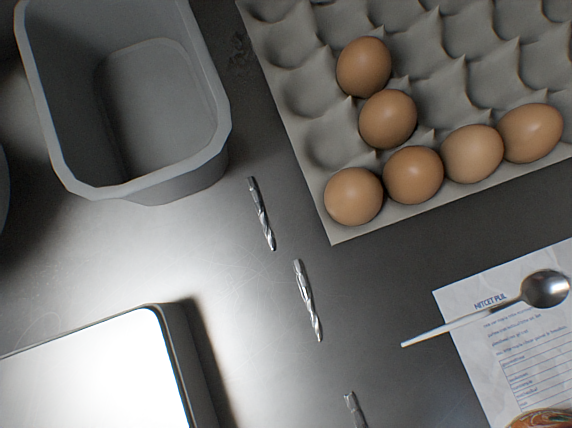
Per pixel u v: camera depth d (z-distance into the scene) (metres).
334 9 0.338
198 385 0.269
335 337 0.300
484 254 0.312
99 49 0.338
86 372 0.240
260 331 0.302
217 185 0.327
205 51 0.263
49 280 0.312
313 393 0.292
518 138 0.284
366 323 0.302
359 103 0.314
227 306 0.306
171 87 0.343
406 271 0.310
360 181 0.264
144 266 0.314
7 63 0.353
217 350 0.300
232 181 0.327
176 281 0.311
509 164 0.303
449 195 0.299
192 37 0.265
